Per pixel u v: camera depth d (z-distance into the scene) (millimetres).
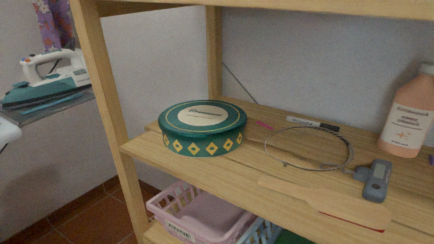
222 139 611
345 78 725
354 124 771
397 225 459
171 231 847
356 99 735
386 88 681
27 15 1069
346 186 546
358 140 695
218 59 881
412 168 593
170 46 1020
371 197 500
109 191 1698
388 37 626
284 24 747
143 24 1043
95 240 1383
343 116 778
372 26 634
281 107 876
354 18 647
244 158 630
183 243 846
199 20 894
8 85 1102
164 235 872
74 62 908
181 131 604
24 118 757
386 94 688
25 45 1101
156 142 694
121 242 1373
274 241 845
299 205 502
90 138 1494
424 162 612
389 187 542
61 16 1116
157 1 396
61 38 1174
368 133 725
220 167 601
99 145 1555
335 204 476
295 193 503
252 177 571
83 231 1432
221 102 740
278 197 520
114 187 1730
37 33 1120
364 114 742
